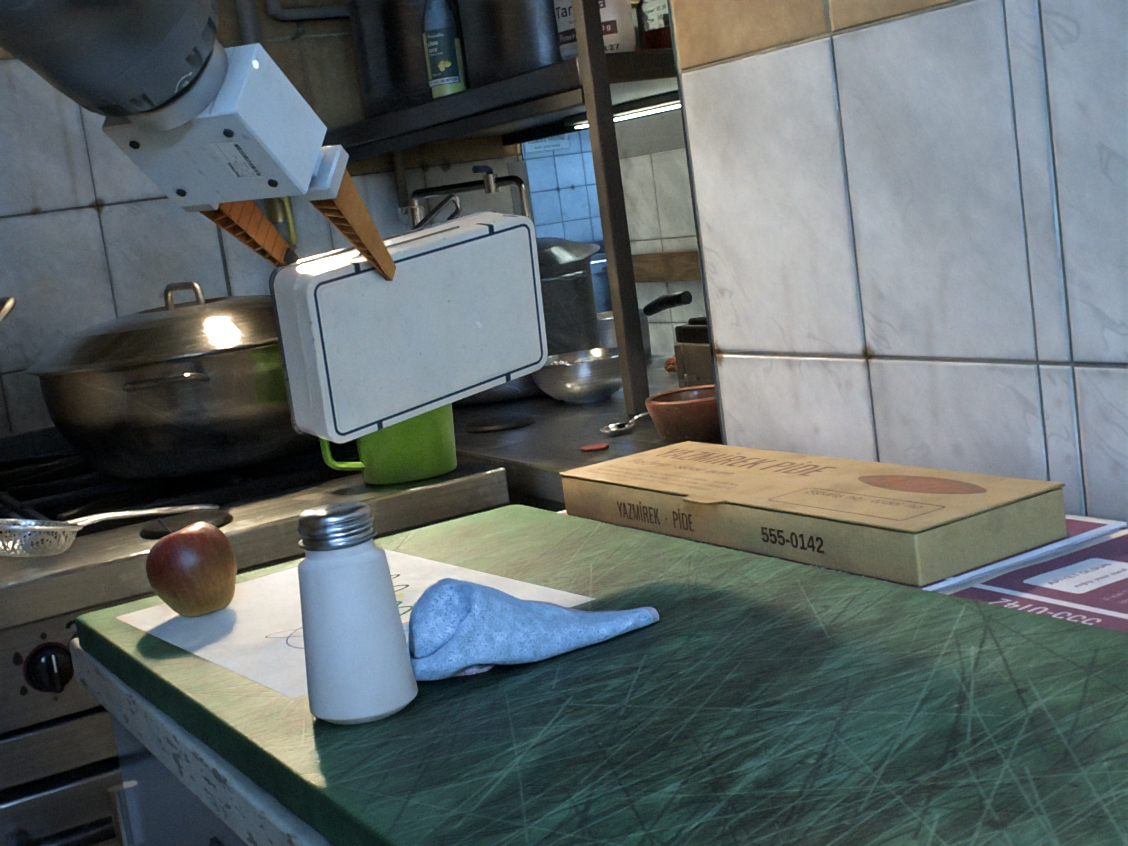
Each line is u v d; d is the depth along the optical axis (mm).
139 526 1684
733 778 627
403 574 1069
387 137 2507
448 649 796
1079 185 1006
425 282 1023
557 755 680
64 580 1495
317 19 2782
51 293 2567
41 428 2352
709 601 894
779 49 1247
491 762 683
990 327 1100
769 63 1260
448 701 777
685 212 4449
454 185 2776
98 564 1512
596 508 1240
